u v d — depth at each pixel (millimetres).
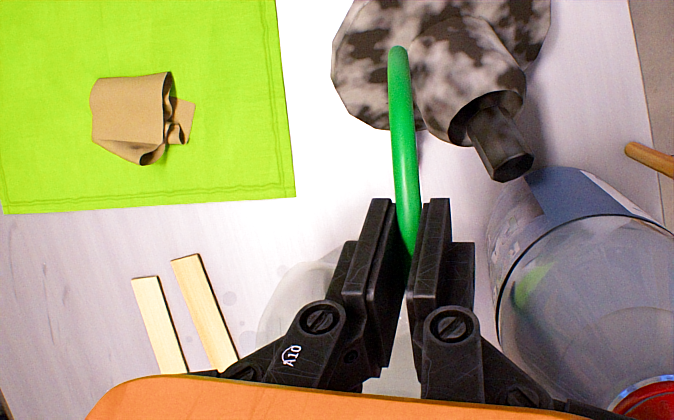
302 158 363
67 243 424
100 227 412
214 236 391
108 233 412
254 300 396
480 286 356
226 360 410
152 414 88
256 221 381
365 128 349
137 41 368
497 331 233
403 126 146
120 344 436
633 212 205
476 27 248
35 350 462
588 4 301
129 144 377
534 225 224
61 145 402
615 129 314
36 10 381
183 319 415
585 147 321
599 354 166
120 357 439
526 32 275
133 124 370
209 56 359
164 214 396
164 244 402
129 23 366
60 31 379
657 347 161
